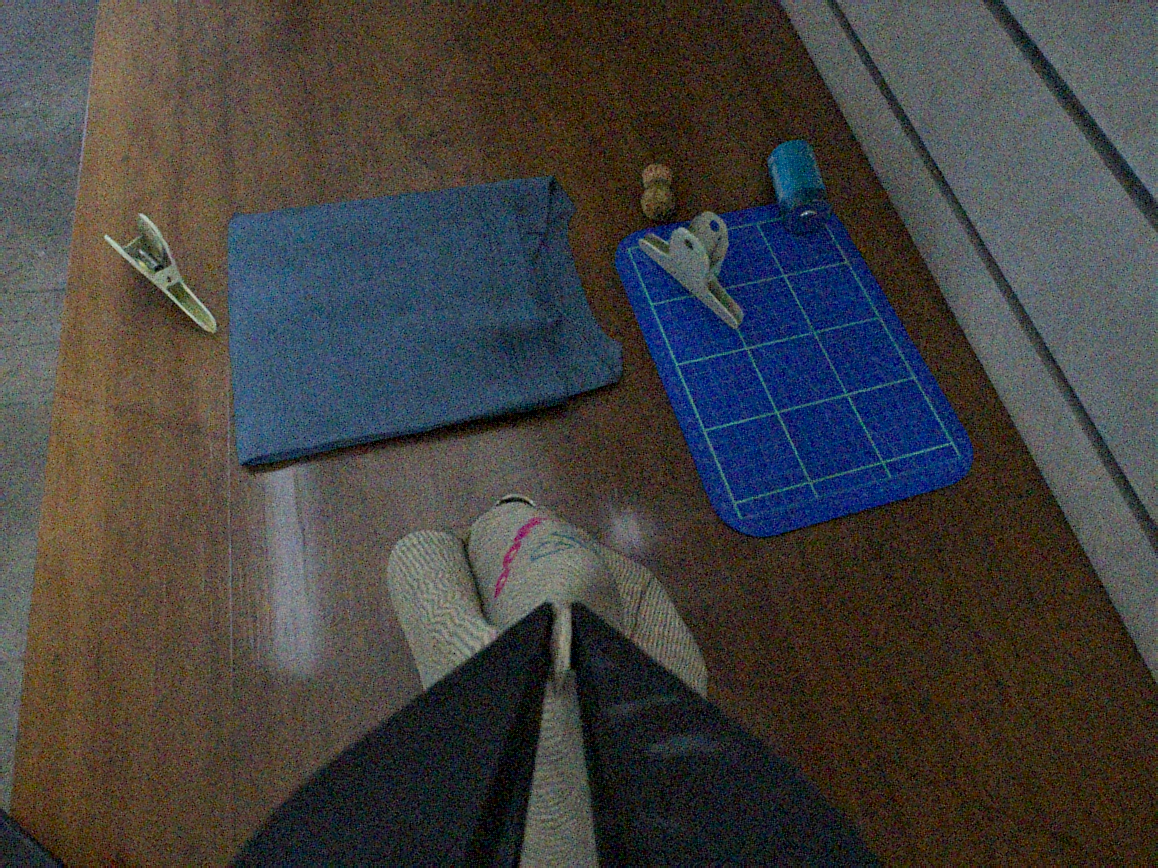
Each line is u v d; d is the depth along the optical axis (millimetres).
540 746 130
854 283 510
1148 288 361
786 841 63
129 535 404
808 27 621
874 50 539
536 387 446
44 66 1859
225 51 590
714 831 65
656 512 427
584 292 497
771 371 473
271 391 431
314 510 416
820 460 445
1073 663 399
